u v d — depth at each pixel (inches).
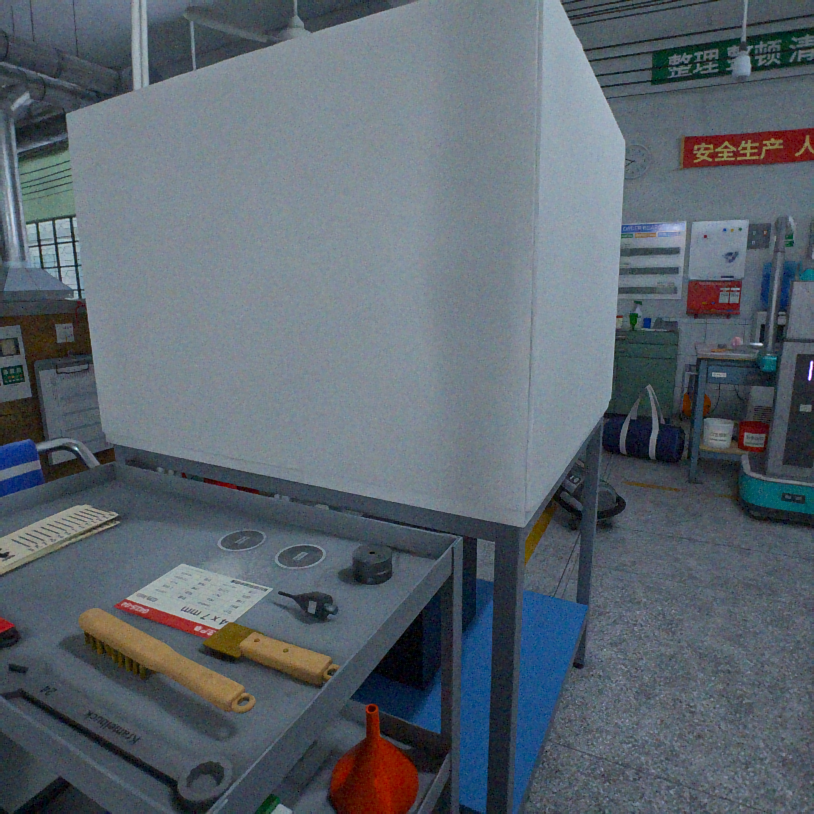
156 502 35.08
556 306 30.61
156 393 42.01
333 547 28.72
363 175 29.69
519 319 26.99
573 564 88.68
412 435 31.30
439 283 28.72
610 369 55.49
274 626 21.89
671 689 59.95
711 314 180.79
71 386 64.96
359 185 29.93
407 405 31.09
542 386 29.14
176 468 43.54
